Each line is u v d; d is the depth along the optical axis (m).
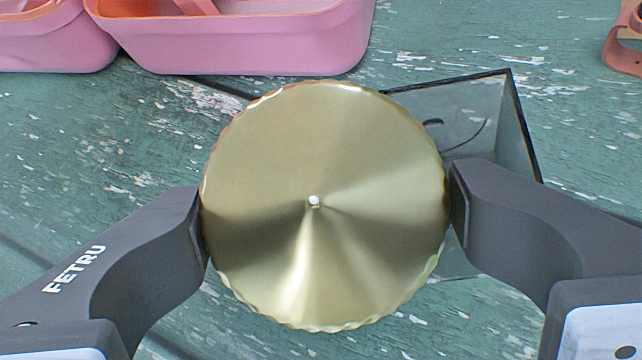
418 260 0.126
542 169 0.300
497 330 0.264
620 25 0.291
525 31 0.348
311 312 0.127
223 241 0.130
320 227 0.117
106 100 0.406
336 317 0.127
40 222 0.363
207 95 0.385
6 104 0.429
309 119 0.127
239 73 0.367
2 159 0.400
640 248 0.099
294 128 0.126
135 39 0.349
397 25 0.376
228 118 0.370
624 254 0.097
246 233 0.125
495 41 0.350
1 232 0.366
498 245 0.123
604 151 0.297
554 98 0.320
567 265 0.104
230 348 0.290
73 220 0.357
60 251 0.347
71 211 0.361
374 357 0.271
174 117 0.382
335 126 0.125
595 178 0.290
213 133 0.366
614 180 0.287
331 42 0.318
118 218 0.350
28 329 0.081
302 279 0.123
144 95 0.399
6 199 0.380
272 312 0.130
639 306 0.073
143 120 0.387
